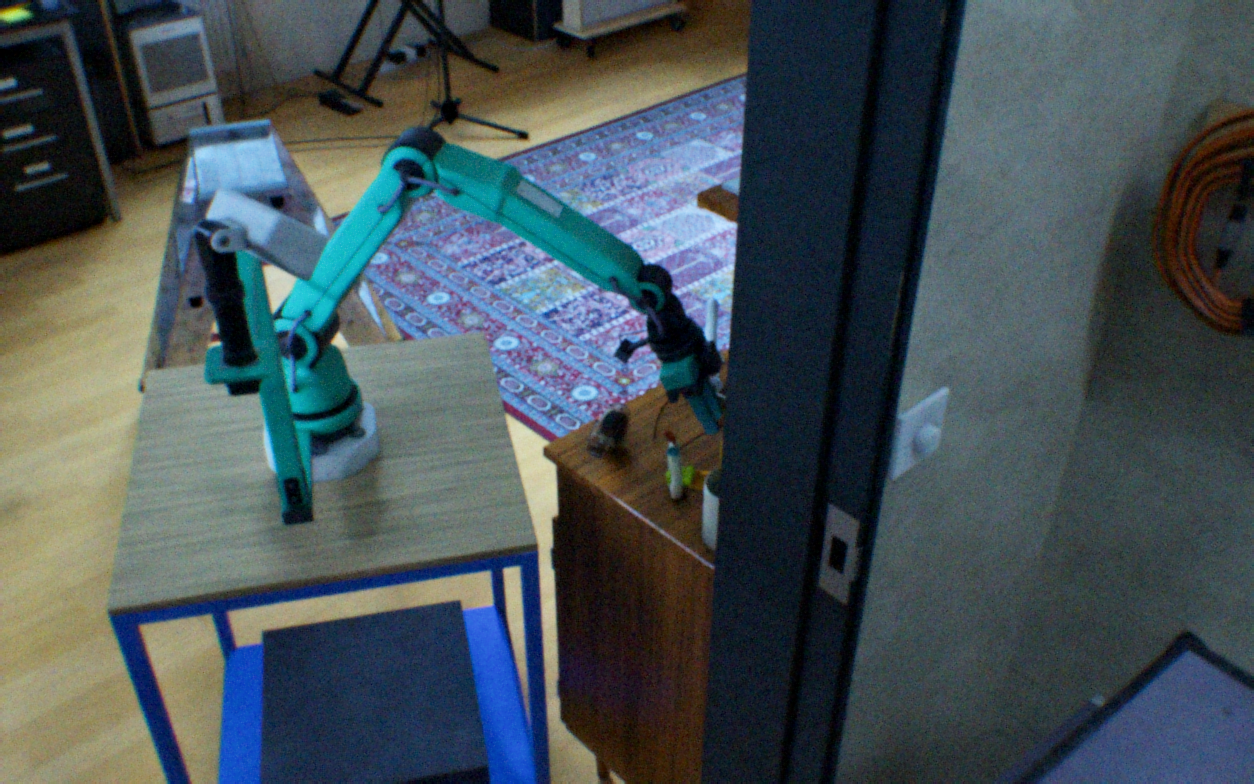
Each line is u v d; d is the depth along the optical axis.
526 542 1.662
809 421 1.306
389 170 1.486
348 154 4.732
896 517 1.385
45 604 2.697
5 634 2.622
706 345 1.598
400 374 2.003
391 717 2.121
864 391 1.241
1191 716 1.120
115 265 3.987
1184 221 1.333
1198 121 1.380
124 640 1.592
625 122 4.996
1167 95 1.390
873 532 1.333
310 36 5.379
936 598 1.592
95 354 3.542
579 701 2.159
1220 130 1.348
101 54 4.384
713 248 4.084
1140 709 1.127
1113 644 1.781
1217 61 1.338
